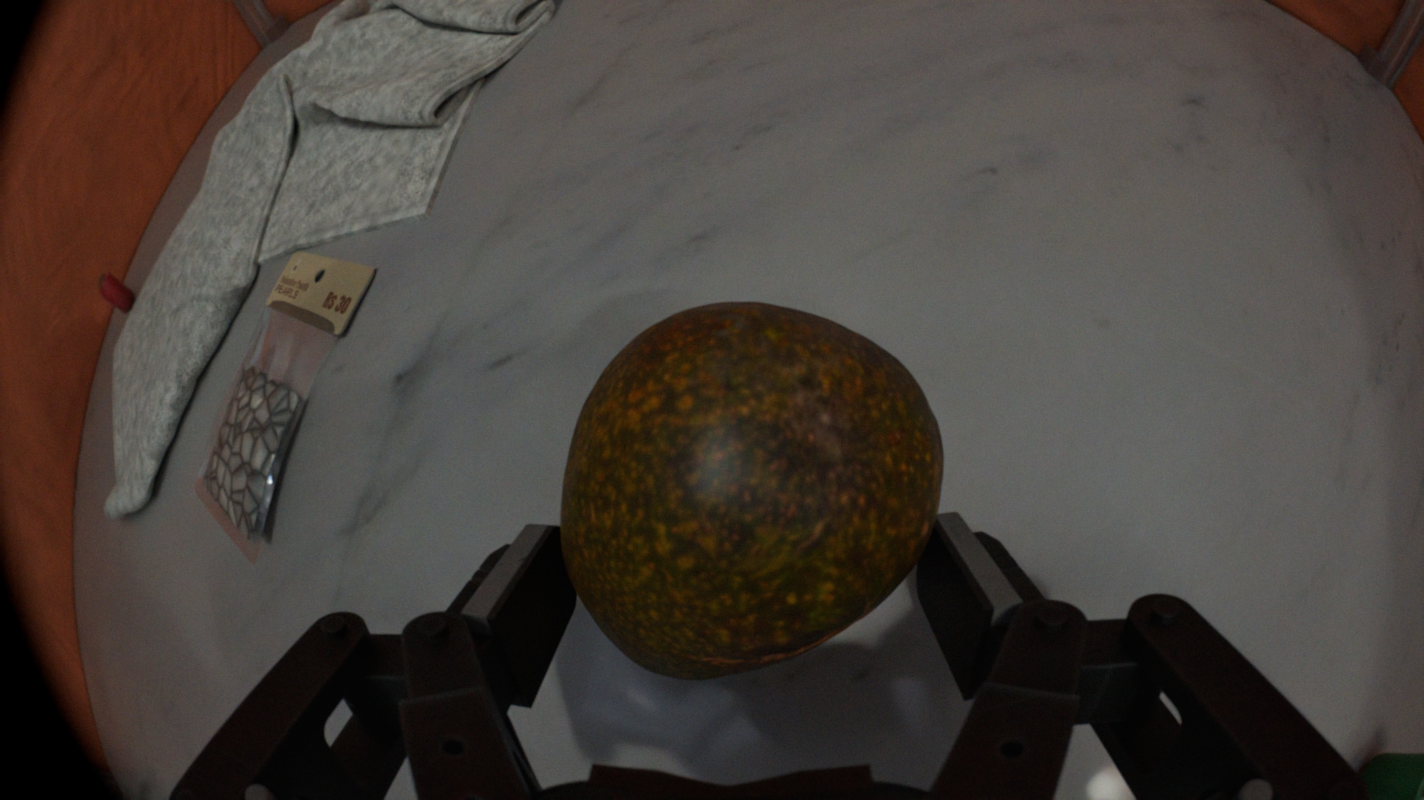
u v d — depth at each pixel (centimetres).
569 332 17.9
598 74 23.8
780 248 18.7
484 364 17.6
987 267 17.9
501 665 7.0
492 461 16.1
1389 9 18.9
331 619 5.5
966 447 15.5
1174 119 20.9
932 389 16.3
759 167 20.3
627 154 21.1
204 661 11.5
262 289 20.7
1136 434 15.1
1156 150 20.0
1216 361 15.8
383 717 5.3
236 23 34.6
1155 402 15.4
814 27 24.1
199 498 15.6
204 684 10.8
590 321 18.0
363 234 21.1
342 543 14.9
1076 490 14.6
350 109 22.8
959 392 16.2
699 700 12.9
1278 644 11.0
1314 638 10.6
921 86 21.8
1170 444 14.8
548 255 19.3
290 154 25.3
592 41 25.2
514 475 15.9
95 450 17.1
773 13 24.9
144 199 27.9
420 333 18.4
